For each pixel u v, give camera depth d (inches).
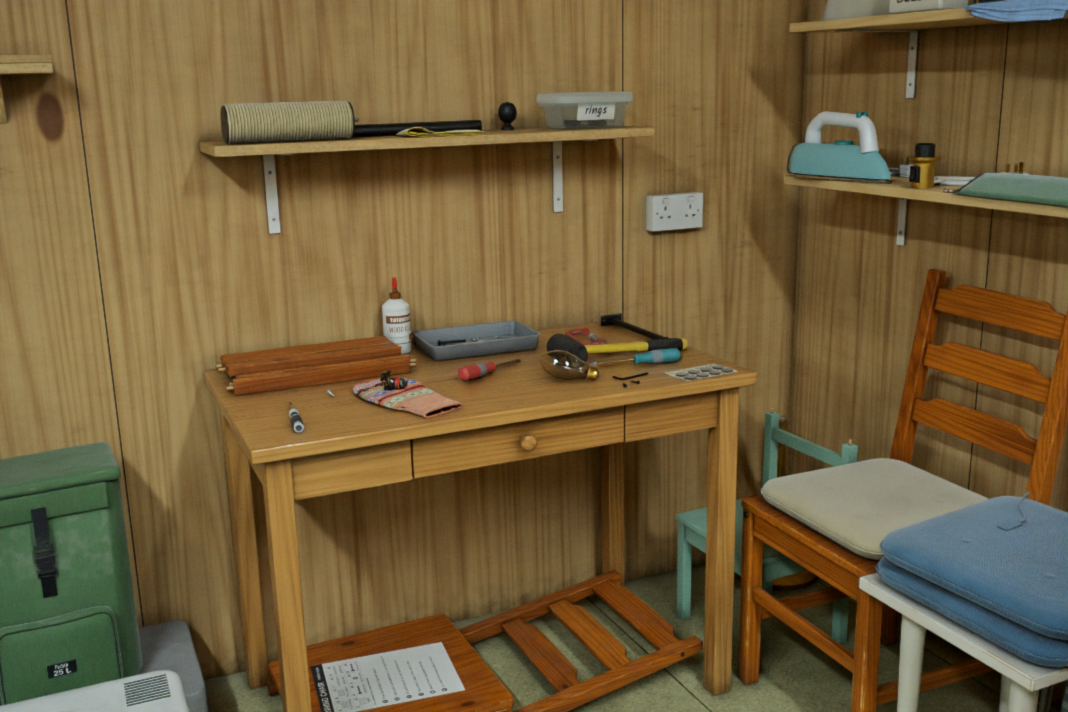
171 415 90.58
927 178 83.95
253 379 82.64
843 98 104.56
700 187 107.29
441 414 76.59
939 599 69.16
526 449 78.52
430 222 96.34
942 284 92.89
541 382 84.16
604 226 103.76
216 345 90.85
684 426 85.53
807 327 113.97
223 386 85.05
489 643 102.28
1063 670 63.29
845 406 109.89
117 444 89.26
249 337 91.86
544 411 78.32
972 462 95.07
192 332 89.79
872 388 105.83
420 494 101.89
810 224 111.45
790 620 87.30
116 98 83.47
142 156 85.17
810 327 113.51
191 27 84.58
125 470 90.00
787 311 115.26
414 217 95.61
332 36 89.22
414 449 76.14
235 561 93.63
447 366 89.55
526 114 97.88
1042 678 62.57
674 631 103.73
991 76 88.07
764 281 113.12
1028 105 85.13
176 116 85.56
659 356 88.50
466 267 98.74
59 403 86.66
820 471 91.78
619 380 84.23
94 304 86.11
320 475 73.67
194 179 87.18
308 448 71.44
